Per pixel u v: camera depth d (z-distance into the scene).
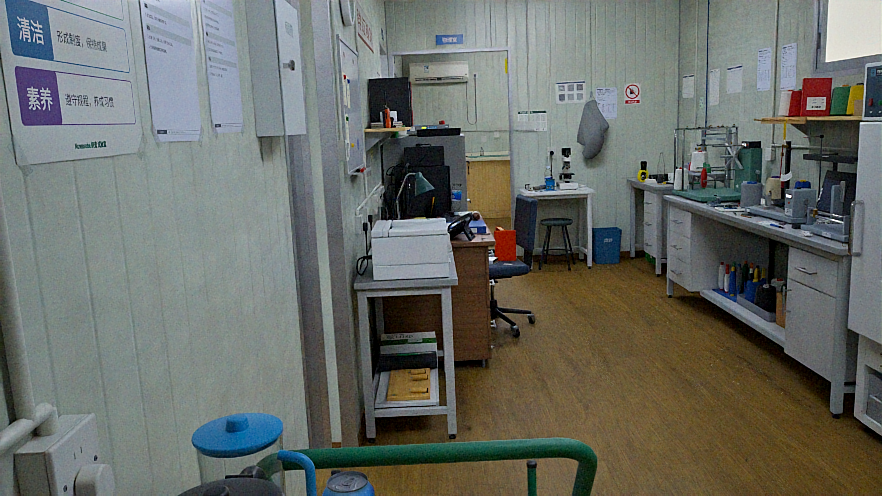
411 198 5.172
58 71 0.729
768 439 3.096
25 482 0.630
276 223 1.716
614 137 6.990
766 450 2.996
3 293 0.604
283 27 1.574
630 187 7.008
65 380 0.718
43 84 0.699
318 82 2.826
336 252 2.948
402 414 3.215
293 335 1.857
